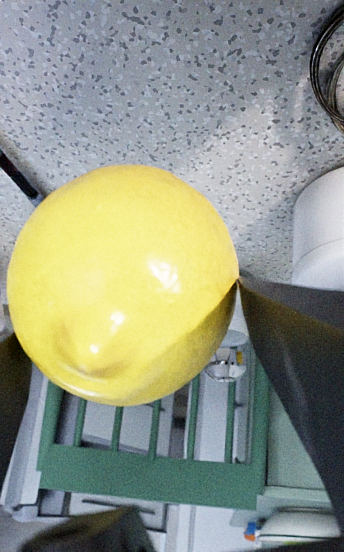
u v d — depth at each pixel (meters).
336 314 0.079
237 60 0.240
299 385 0.099
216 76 0.249
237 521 1.632
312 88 0.243
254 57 0.238
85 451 0.889
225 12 0.220
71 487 0.866
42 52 0.246
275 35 0.227
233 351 0.386
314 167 0.297
